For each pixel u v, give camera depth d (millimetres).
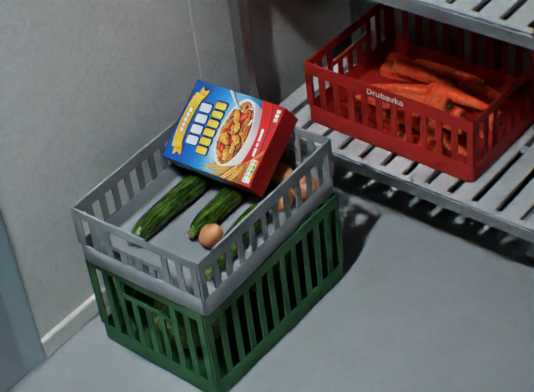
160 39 2422
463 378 2310
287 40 2760
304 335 2439
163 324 2305
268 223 2360
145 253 2334
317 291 2482
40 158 2275
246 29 2529
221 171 2346
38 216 2325
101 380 2409
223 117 2381
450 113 2355
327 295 2516
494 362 2331
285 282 2372
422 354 2367
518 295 2456
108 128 2393
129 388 2385
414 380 2320
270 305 2506
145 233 2346
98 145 2388
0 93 2142
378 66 2757
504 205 2664
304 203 2333
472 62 2652
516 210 2351
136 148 2480
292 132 2385
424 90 2625
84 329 2520
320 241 2534
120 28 2322
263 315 2351
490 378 2303
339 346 2406
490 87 2650
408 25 2718
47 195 2324
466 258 2553
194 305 2190
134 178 2508
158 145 2409
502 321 2408
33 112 2220
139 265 2229
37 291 2396
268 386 2349
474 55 2637
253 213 2199
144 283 2254
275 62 2753
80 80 2286
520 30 2060
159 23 2404
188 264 2124
